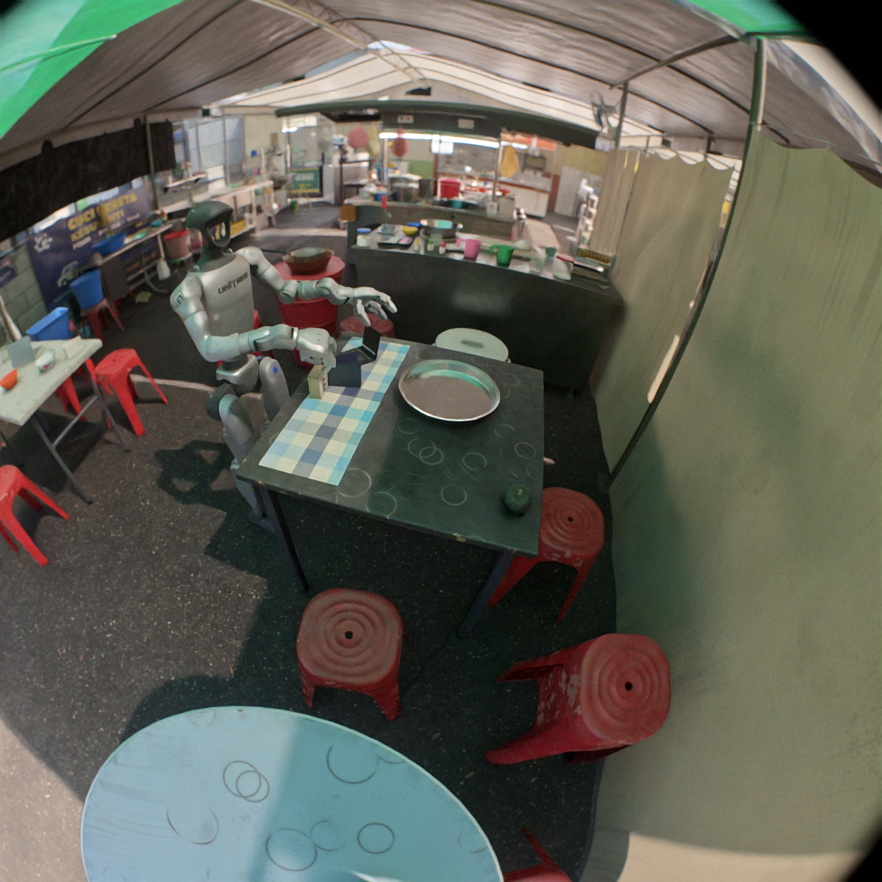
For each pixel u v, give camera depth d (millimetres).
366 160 4451
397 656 922
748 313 753
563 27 948
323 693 1223
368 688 885
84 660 1146
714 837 345
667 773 654
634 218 1716
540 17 905
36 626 1181
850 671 239
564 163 7357
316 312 2136
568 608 1364
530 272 1847
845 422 381
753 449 750
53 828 573
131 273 3684
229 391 1181
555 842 822
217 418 1175
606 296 1776
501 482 927
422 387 1157
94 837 308
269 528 1651
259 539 1635
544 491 1291
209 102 3078
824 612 366
